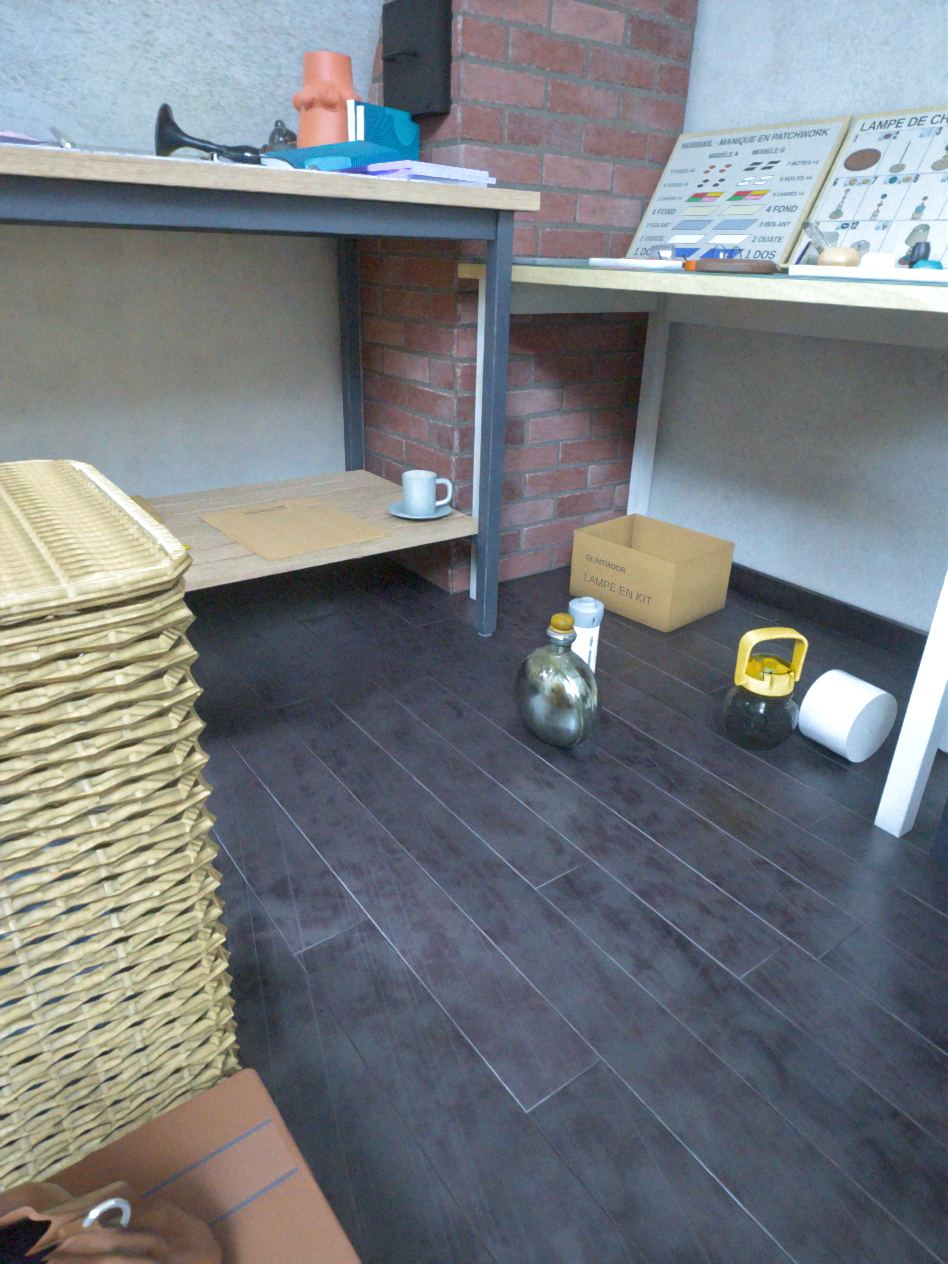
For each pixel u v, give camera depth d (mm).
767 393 1927
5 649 474
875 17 1561
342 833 1192
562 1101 824
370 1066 853
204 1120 587
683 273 1259
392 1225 715
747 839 1208
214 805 1244
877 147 1544
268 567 1479
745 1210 736
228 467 2030
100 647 506
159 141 1393
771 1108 825
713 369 2034
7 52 1461
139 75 1590
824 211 1593
